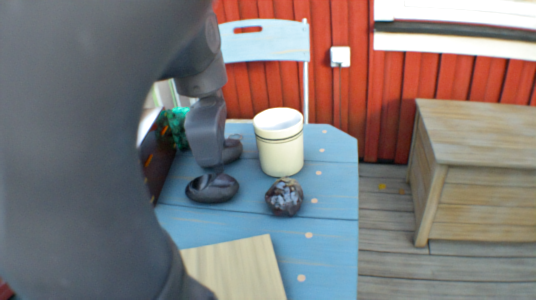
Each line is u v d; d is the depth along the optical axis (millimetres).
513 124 1046
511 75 1213
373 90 1464
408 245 1207
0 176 93
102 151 120
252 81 1634
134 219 161
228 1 1402
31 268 122
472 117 1124
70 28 78
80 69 88
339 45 1389
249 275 354
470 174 955
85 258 135
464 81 1324
